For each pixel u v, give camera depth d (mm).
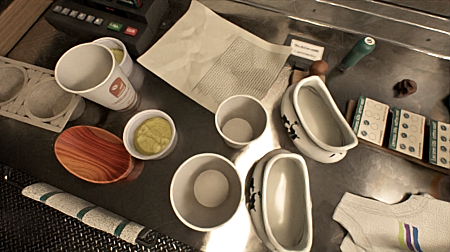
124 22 397
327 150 258
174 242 1101
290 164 303
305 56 387
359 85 383
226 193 308
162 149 325
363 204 306
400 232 289
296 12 382
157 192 321
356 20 355
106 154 336
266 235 242
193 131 355
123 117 366
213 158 245
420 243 283
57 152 318
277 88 382
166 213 311
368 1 321
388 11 325
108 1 388
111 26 389
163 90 383
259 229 252
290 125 303
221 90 381
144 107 372
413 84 363
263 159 279
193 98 376
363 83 384
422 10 319
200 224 217
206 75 393
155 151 322
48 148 348
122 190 323
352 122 349
